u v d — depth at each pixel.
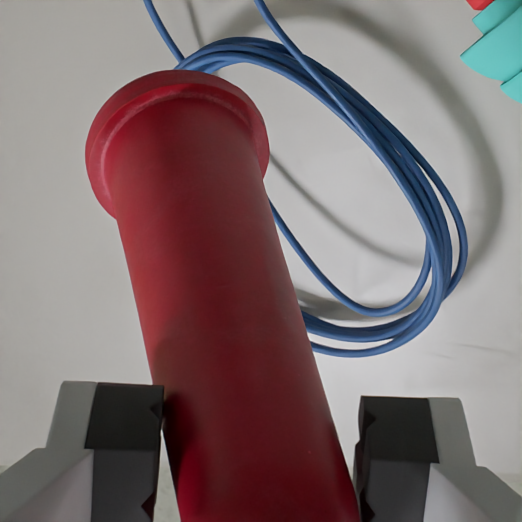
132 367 0.408
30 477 0.176
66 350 0.417
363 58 0.346
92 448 0.183
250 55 0.336
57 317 0.415
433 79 0.339
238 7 0.358
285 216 0.370
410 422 0.194
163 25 0.359
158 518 1.661
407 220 0.354
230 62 0.344
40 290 0.415
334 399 0.379
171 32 0.369
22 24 0.391
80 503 0.183
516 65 0.299
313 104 0.356
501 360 0.353
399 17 0.339
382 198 0.355
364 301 0.366
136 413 0.191
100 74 0.384
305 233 0.369
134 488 0.186
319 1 0.347
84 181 0.397
